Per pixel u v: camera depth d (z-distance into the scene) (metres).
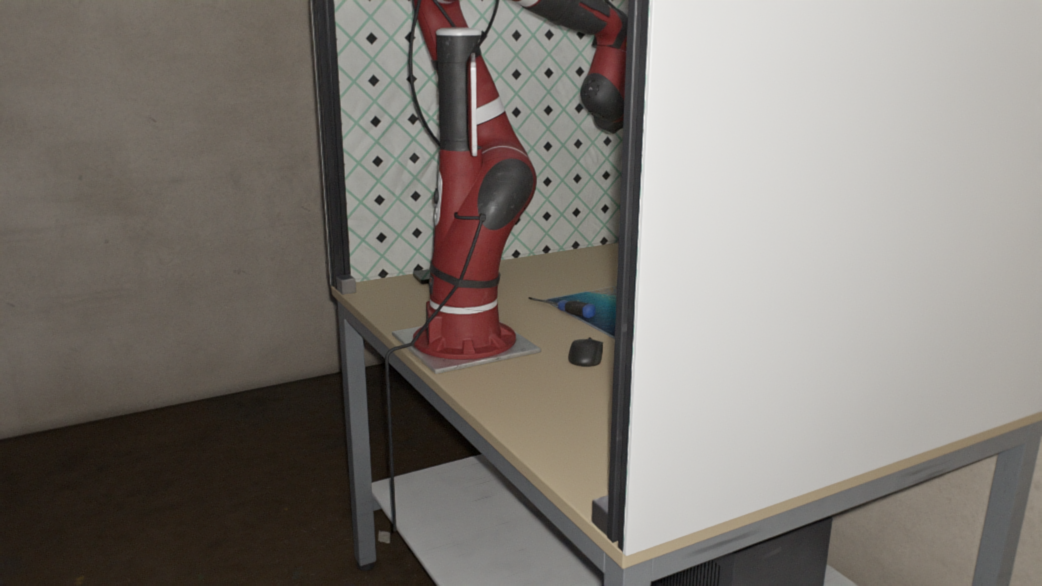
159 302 3.208
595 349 1.704
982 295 1.340
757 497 1.219
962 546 1.829
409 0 2.053
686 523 1.164
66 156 2.929
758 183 1.053
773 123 1.037
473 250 1.653
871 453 1.319
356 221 2.146
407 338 1.810
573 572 2.003
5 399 3.051
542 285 2.171
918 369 1.315
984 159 1.248
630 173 0.996
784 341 1.155
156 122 3.032
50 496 2.730
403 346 1.749
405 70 2.097
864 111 1.104
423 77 2.123
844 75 1.070
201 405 3.335
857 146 1.116
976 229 1.286
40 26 2.789
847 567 2.123
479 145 1.811
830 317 1.185
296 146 3.287
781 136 1.049
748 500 1.212
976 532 1.795
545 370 1.681
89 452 2.992
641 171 0.973
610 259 2.386
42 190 2.923
